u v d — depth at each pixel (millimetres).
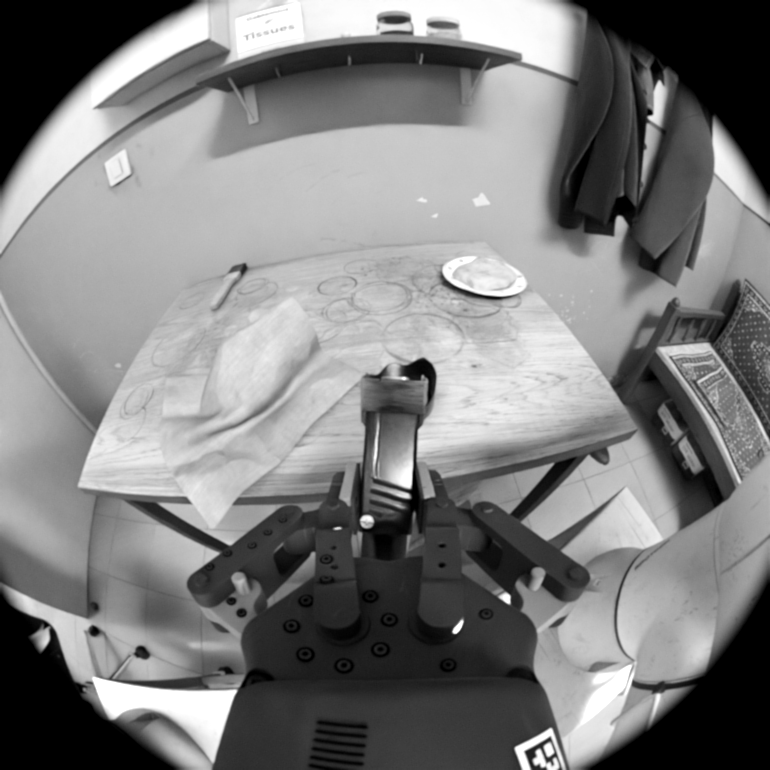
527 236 675
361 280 549
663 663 70
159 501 282
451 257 606
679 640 72
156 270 610
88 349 726
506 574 90
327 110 414
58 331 624
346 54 266
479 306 466
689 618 77
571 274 766
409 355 394
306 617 64
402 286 522
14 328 496
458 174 550
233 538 908
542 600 68
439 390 350
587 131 346
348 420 329
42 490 592
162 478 284
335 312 478
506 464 278
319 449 306
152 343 487
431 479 145
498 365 371
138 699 139
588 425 296
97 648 431
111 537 843
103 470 287
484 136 473
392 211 615
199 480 268
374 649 54
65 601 442
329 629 54
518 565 84
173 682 310
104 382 857
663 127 305
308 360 379
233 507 994
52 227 364
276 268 637
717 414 567
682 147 272
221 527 936
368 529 139
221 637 646
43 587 356
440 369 373
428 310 464
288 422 315
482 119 440
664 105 234
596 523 345
